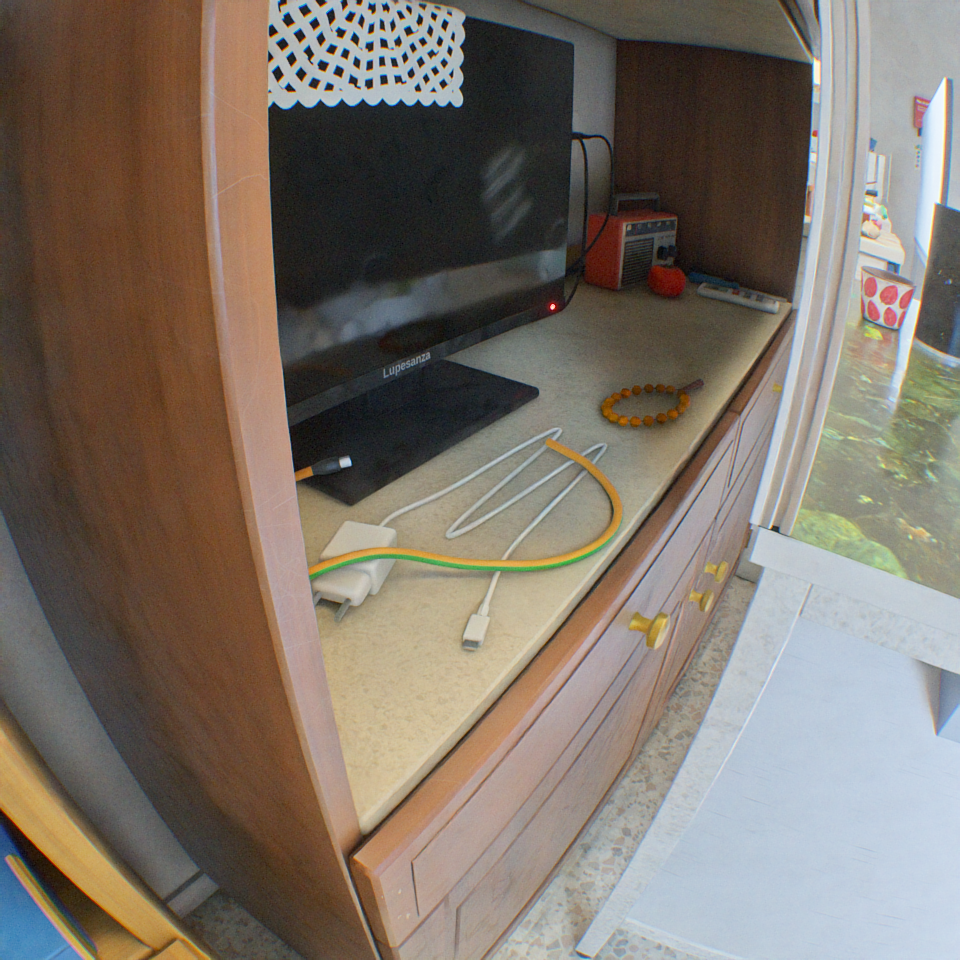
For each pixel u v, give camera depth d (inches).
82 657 17.41
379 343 20.96
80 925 7.75
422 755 11.74
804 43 28.12
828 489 14.53
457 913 16.50
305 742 8.19
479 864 15.30
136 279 5.78
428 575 16.49
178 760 14.68
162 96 4.45
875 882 22.93
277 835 12.05
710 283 43.79
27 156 6.60
